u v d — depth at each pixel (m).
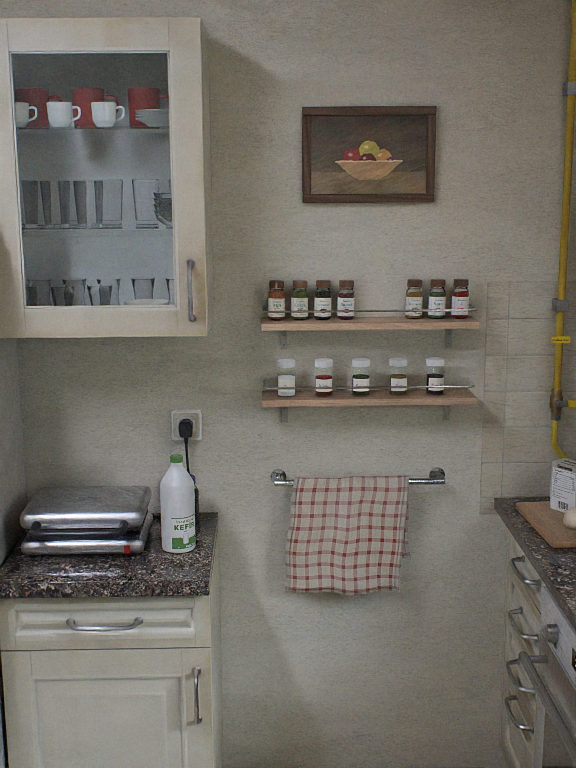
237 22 2.559
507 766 2.985
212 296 2.642
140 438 2.776
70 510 2.479
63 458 2.782
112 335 2.411
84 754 2.482
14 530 2.610
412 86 2.601
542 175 2.655
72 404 2.752
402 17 2.566
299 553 2.762
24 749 2.474
